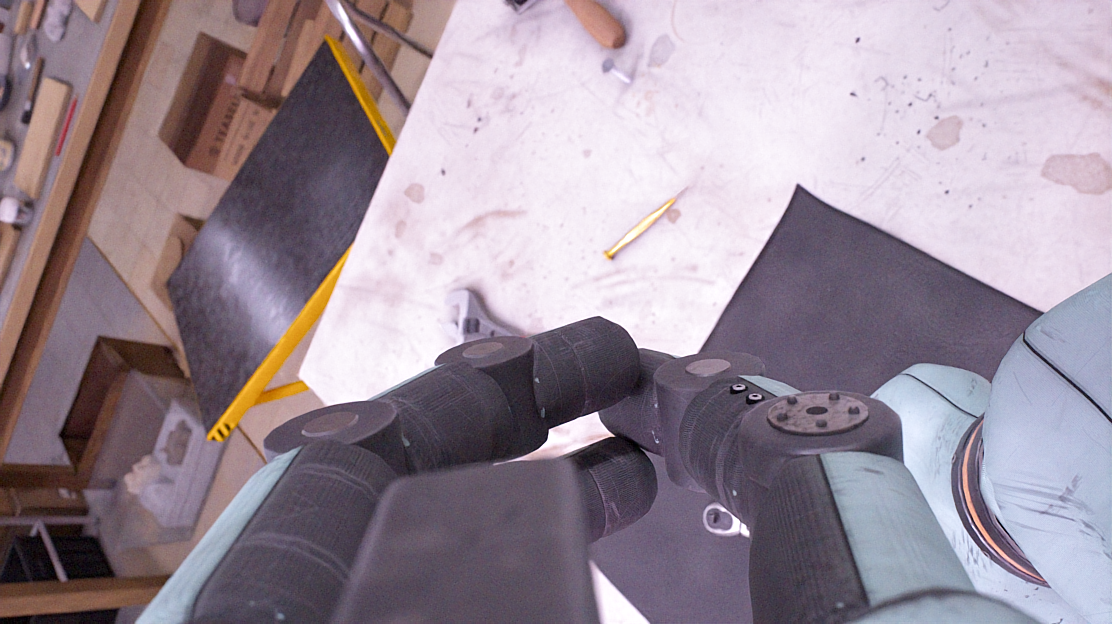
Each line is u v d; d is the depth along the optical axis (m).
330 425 0.141
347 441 0.134
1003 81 0.604
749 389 0.164
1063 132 0.573
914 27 0.654
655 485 0.192
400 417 0.147
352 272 1.087
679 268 0.758
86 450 2.936
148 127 3.737
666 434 0.182
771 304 0.691
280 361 1.588
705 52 0.781
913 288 0.619
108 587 2.696
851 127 0.674
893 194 0.642
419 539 0.051
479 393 0.160
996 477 0.184
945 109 0.628
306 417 0.148
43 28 2.287
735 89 0.752
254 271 1.653
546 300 0.857
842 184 0.670
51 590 2.572
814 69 0.704
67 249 2.167
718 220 0.740
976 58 0.619
